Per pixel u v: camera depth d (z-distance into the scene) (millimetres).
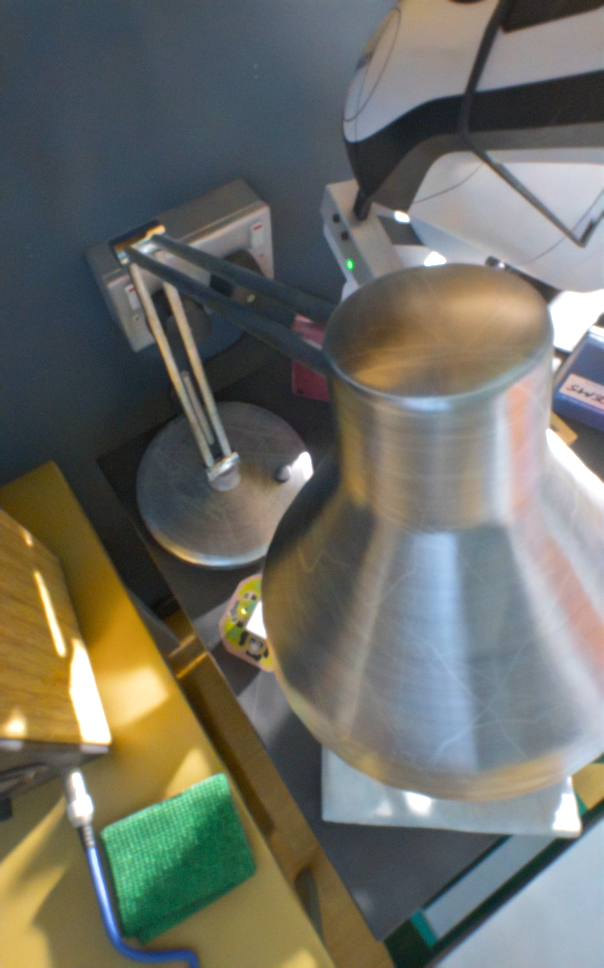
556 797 490
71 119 396
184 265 491
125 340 586
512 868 899
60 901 471
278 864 487
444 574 155
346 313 146
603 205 285
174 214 493
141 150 442
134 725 523
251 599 537
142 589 1119
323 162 556
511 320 132
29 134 388
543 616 160
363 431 139
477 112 215
